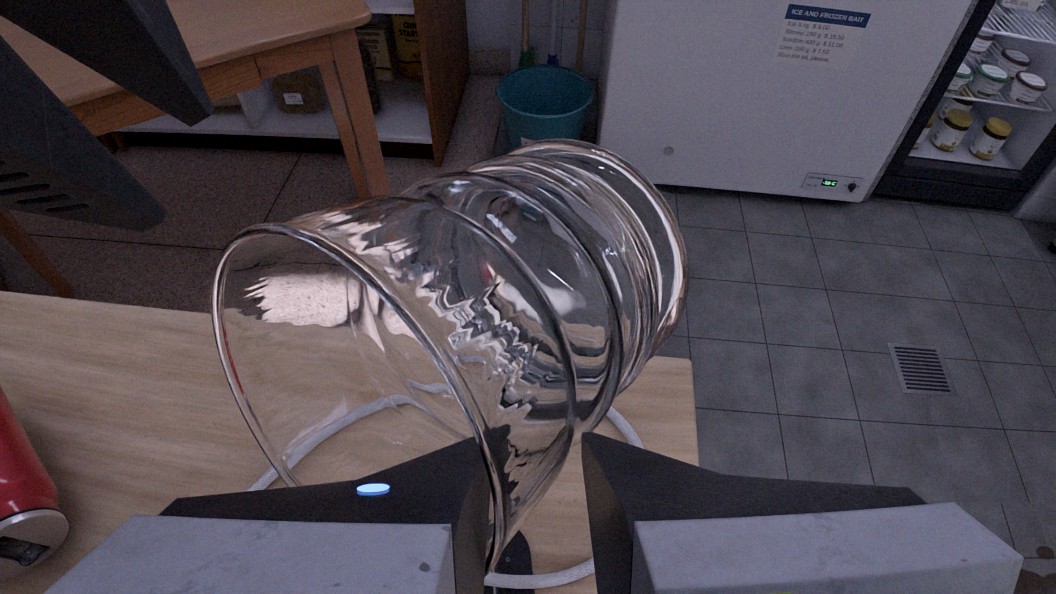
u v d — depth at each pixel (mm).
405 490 75
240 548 56
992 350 1396
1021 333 1428
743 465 1222
